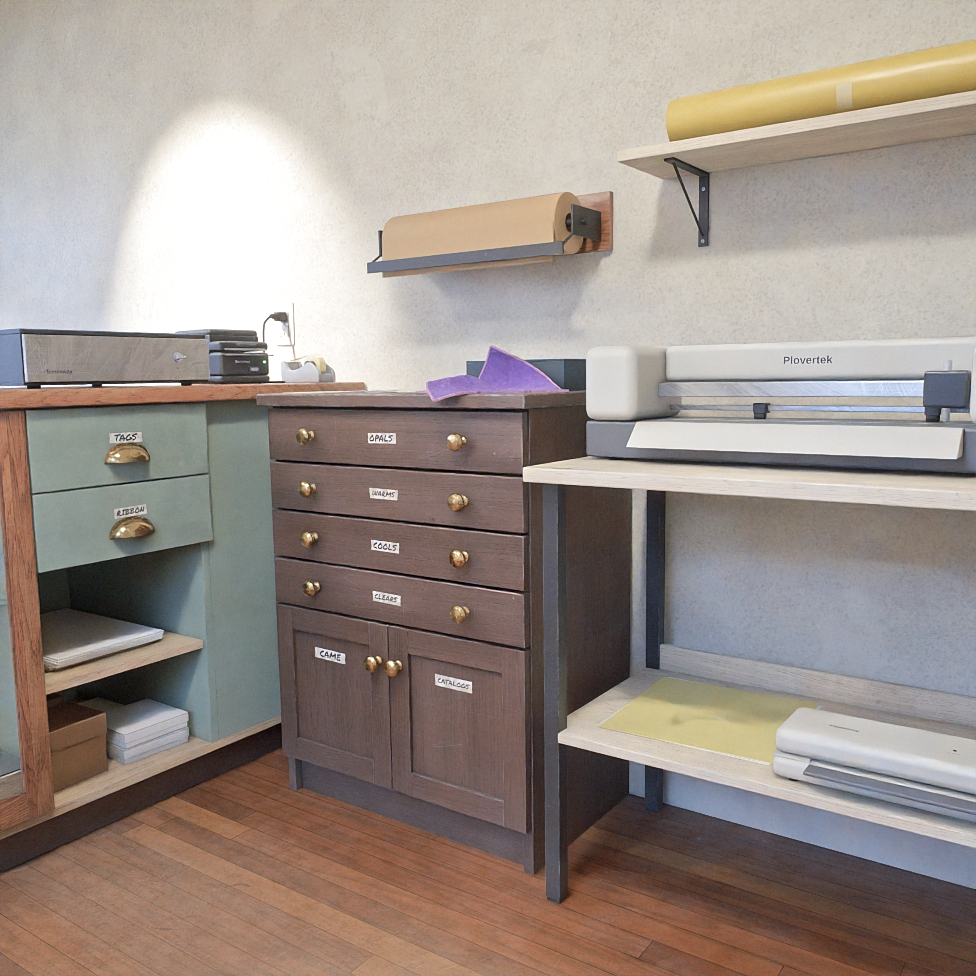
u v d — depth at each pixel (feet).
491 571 5.470
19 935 5.091
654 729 5.188
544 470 4.917
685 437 4.877
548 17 6.418
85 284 9.992
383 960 4.826
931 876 5.535
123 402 5.931
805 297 5.623
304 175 7.931
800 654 5.886
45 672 6.052
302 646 6.548
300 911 5.280
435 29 6.978
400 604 5.922
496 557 5.437
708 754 4.854
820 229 5.528
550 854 5.299
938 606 5.381
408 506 5.791
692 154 5.371
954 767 4.092
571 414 5.661
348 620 6.214
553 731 5.191
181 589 6.837
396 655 5.992
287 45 7.878
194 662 6.844
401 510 5.828
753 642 6.059
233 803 6.634
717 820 6.277
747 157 5.467
